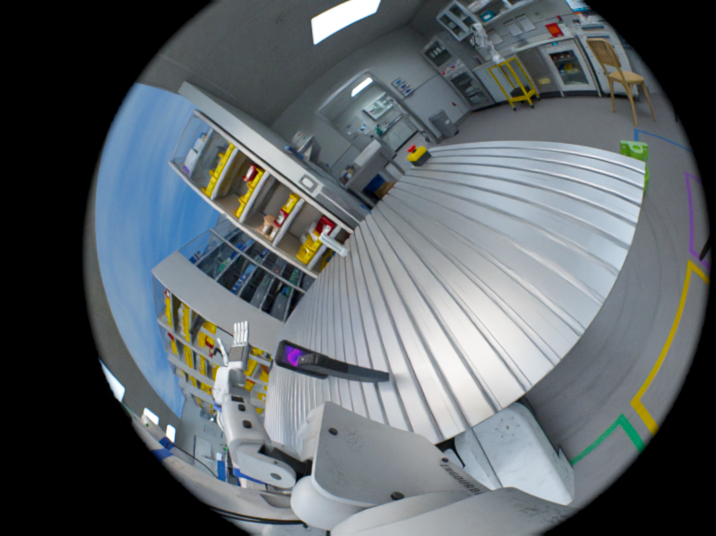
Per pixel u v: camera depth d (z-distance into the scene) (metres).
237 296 1.565
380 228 0.614
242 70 0.647
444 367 0.190
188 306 0.954
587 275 0.117
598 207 0.129
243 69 0.646
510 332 0.159
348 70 2.116
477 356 0.170
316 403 0.312
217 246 1.798
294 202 1.002
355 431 0.061
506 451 0.236
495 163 0.330
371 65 2.167
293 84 1.663
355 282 0.510
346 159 2.967
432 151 0.676
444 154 0.561
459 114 3.092
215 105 0.464
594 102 0.662
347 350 0.346
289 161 0.866
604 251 0.107
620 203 0.097
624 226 0.089
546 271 0.160
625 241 0.085
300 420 0.306
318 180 0.980
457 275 0.260
